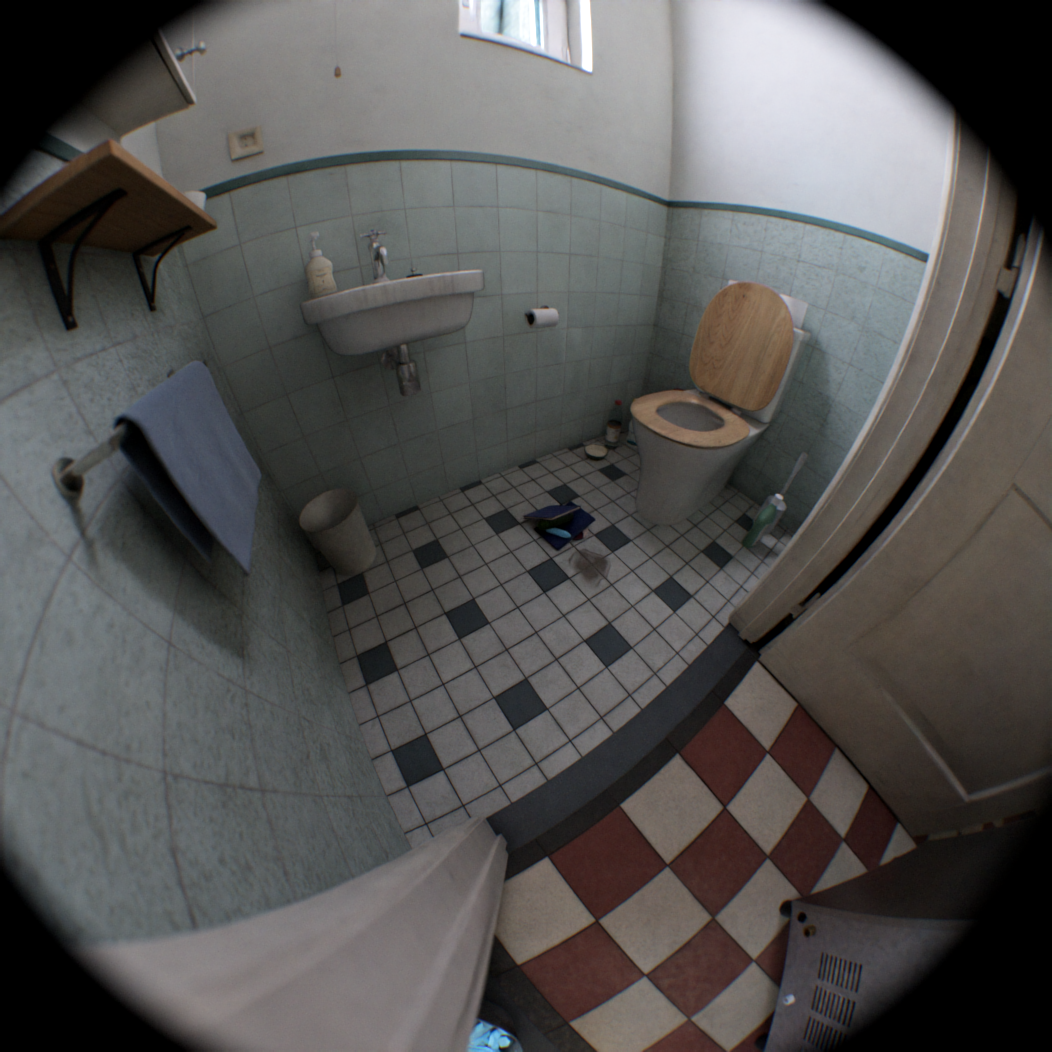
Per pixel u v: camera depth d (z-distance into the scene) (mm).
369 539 1038
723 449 817
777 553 1032
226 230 381
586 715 707
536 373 1185
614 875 428
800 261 609
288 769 320
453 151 505
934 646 273
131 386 234
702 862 410
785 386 831
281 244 487
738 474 1279
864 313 516
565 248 875
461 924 133
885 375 546
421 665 814
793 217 525
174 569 280
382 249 540
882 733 378
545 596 965
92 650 117
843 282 523
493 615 923
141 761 116
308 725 452
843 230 413
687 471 898
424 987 58
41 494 90
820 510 507
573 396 1365
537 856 475
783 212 541
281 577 668
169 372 335
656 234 968
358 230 567
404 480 1177
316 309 466
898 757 323
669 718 678
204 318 484
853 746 457
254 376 661
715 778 549
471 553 1095
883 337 496
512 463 1431
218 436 372
